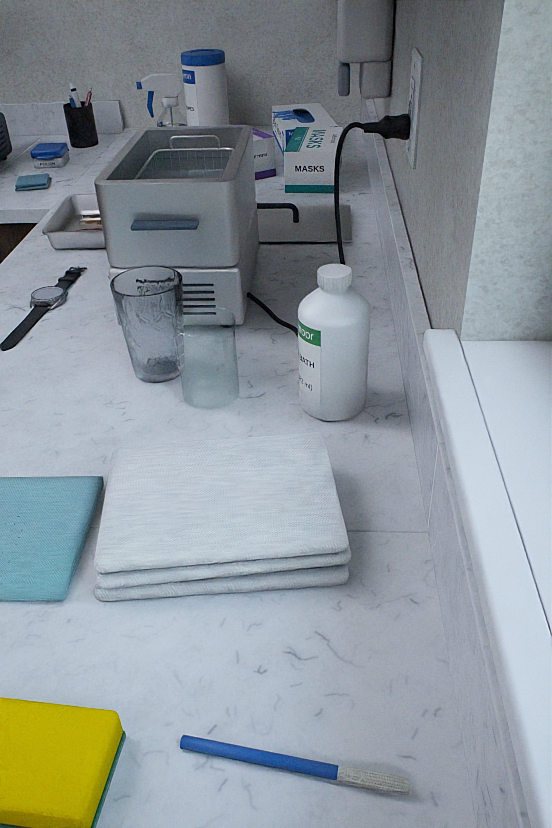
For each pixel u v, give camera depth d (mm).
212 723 488
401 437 744
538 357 560
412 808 437
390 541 622
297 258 1138
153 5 1724
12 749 443
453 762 460
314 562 570
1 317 1004
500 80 473
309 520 578
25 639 550
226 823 434
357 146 1664
